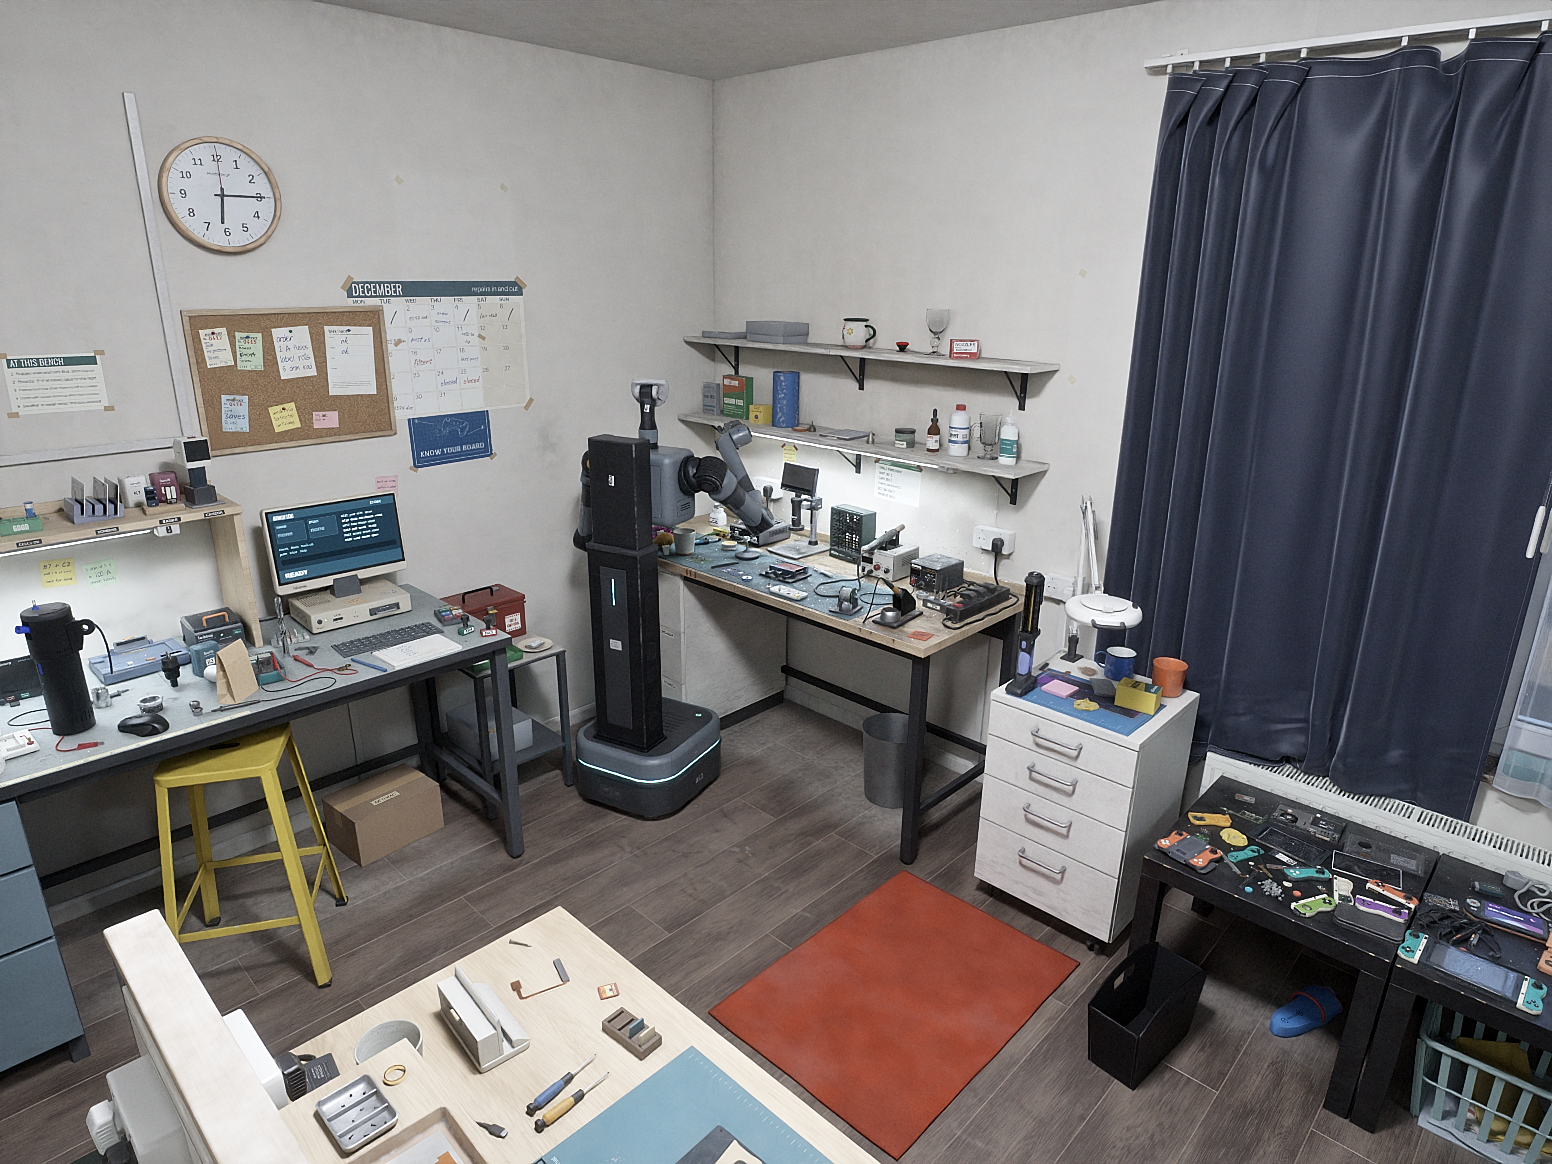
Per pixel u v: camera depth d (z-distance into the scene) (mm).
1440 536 2258
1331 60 2162
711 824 3184
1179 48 2469
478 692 3024
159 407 2541
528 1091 1254
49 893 2602
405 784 3077
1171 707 2527
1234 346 2396
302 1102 1022
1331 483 2395
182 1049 929
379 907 2736
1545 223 1949
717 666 3712
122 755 2049
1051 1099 2130
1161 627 2745
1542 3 1950
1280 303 2349
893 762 3224
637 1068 1295
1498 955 1944
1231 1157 1987
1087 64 2645
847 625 2883
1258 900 2130
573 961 1496
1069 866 2553
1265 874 2224
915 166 3108
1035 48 2739
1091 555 2544
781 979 2477
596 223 3418
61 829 2590
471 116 2989
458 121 2962
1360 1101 2043
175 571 2662
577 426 3561
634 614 3011
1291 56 2295
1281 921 2083
